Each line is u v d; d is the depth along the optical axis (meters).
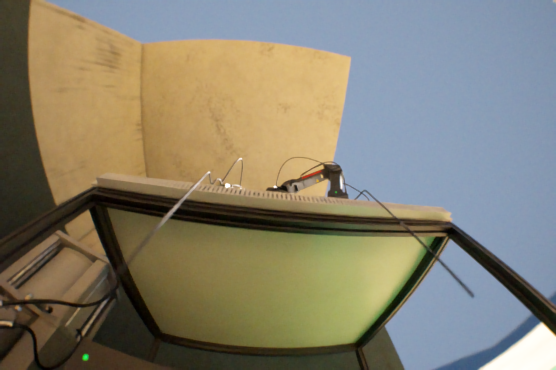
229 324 0.730
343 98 2.579
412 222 0.505
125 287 0.583
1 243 0.165
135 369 0.212
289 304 0.664
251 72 2.421
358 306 0.701
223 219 0.459
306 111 2.656
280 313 0.691
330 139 2.825
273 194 0.490
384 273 0.617
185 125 2.680
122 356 0.225
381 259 0.583
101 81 1.611
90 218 1.722
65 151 1.315
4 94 0.611
